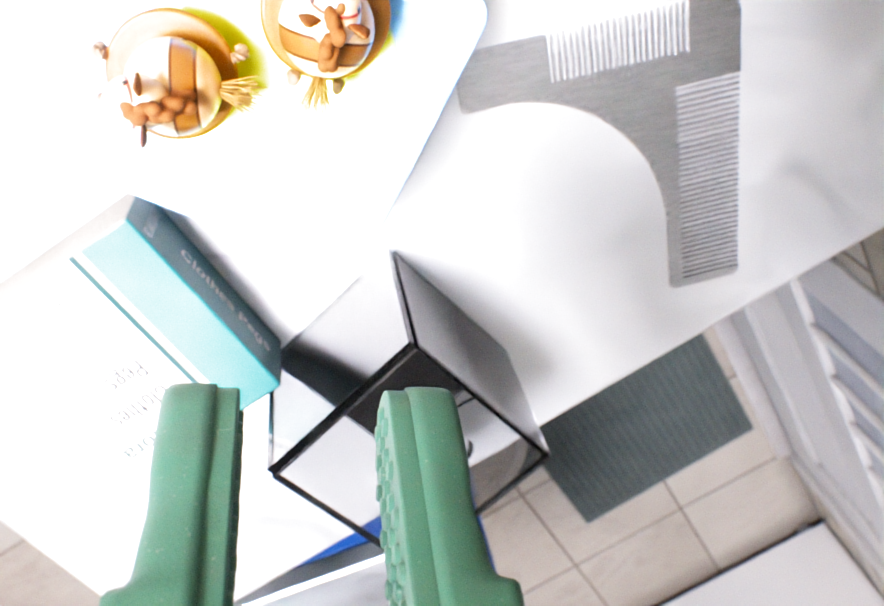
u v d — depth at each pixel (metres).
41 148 0.306
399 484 0.113
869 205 0.373
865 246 0.650
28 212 0.318
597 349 0.391
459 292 0.364
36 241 0.324
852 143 0.356
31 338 0.306
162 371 0.322
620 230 0.361
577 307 0.378
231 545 0.104
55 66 0.293
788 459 1.673
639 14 0.313
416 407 0.124
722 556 1.793
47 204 0.317
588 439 1.558
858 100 0.346
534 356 0.388
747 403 1.580
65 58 0.292
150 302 0.306
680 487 1.667
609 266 0.369
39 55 0.290
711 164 0.350
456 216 0.346
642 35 0.319
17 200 0.315
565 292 0.373
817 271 0.790
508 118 0.327
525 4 0.306
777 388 1.427
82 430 0.330
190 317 0.312
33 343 0.307
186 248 0.323
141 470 0.344
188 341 0.317
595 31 0.314
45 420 0.325
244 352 0.323
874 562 1.422
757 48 0.328
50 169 0.311
